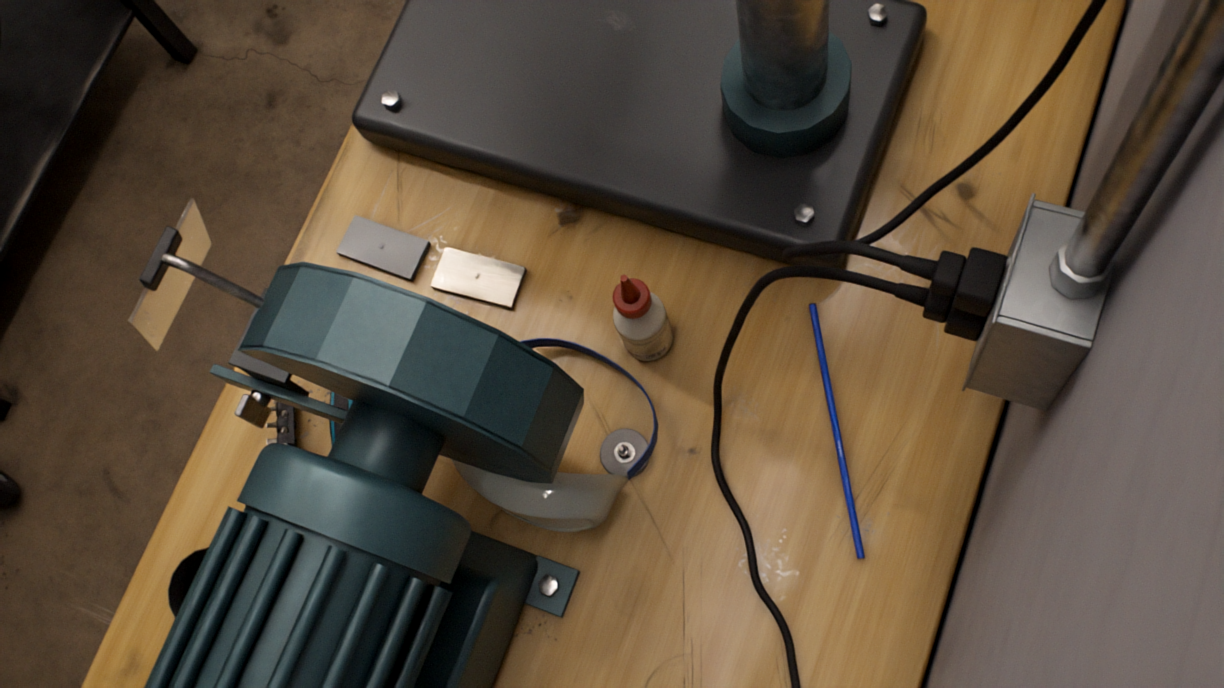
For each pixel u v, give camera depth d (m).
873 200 1.001
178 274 2.019
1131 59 0.839
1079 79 1.008
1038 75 1.015
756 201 0.969
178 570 0.938
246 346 0.745
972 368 0.631
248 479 0.749
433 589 0.751
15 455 1.955
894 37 0.998
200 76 2.148
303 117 2.084
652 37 1.035
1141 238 0.505
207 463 1.018
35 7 2.039
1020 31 1.031
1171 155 0.429
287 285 0.736
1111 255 0.519
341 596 0.703
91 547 1.879
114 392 1.964
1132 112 0.714
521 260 1.035
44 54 2.000
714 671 0.896
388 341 0.692
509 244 1.042
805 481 0.932
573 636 0.921
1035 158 0.991
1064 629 0.393
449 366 0.698
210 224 2.042
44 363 2.003
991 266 0.602
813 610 0.899
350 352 0.692
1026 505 0.610
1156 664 0.265
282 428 0.993
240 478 1.008
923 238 0.983
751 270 0.998
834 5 1.017
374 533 0.708
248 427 1.023
